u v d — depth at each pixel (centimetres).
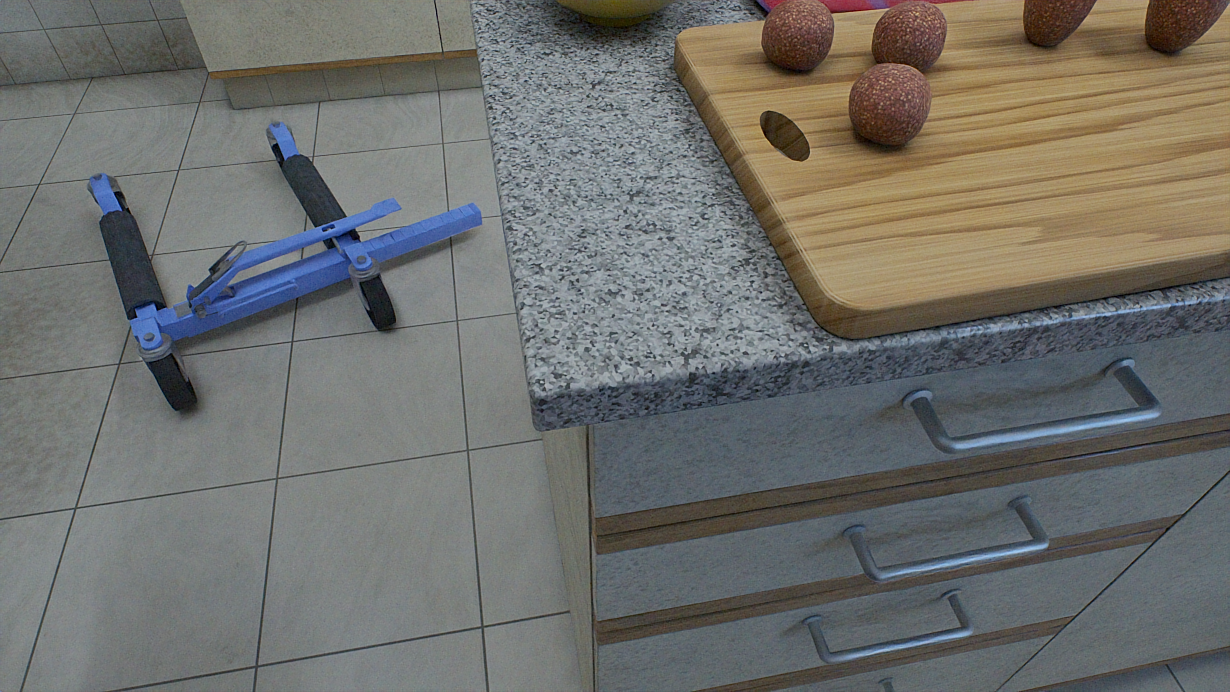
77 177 194.5
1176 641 95.5
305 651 116.0
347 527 129.8
